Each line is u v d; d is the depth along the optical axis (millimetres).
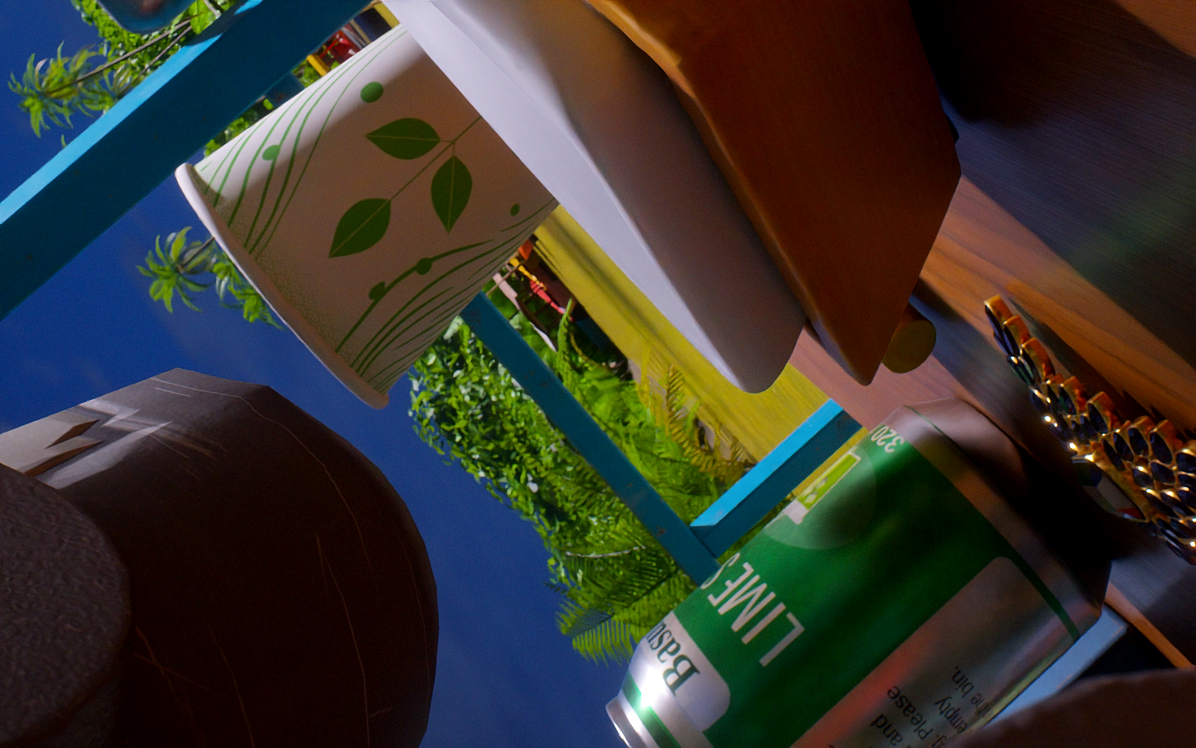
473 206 434
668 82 209
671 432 35059
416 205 429
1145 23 184
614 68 205
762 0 201
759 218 222
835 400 687
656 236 220
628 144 206
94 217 1898
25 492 81
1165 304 248
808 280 236
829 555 419
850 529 421
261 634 81
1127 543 399
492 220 438
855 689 405
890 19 229
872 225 247
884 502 421
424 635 90
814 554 422
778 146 216
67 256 1898
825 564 418
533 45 208
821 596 414
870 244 248
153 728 76
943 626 407
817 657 408
